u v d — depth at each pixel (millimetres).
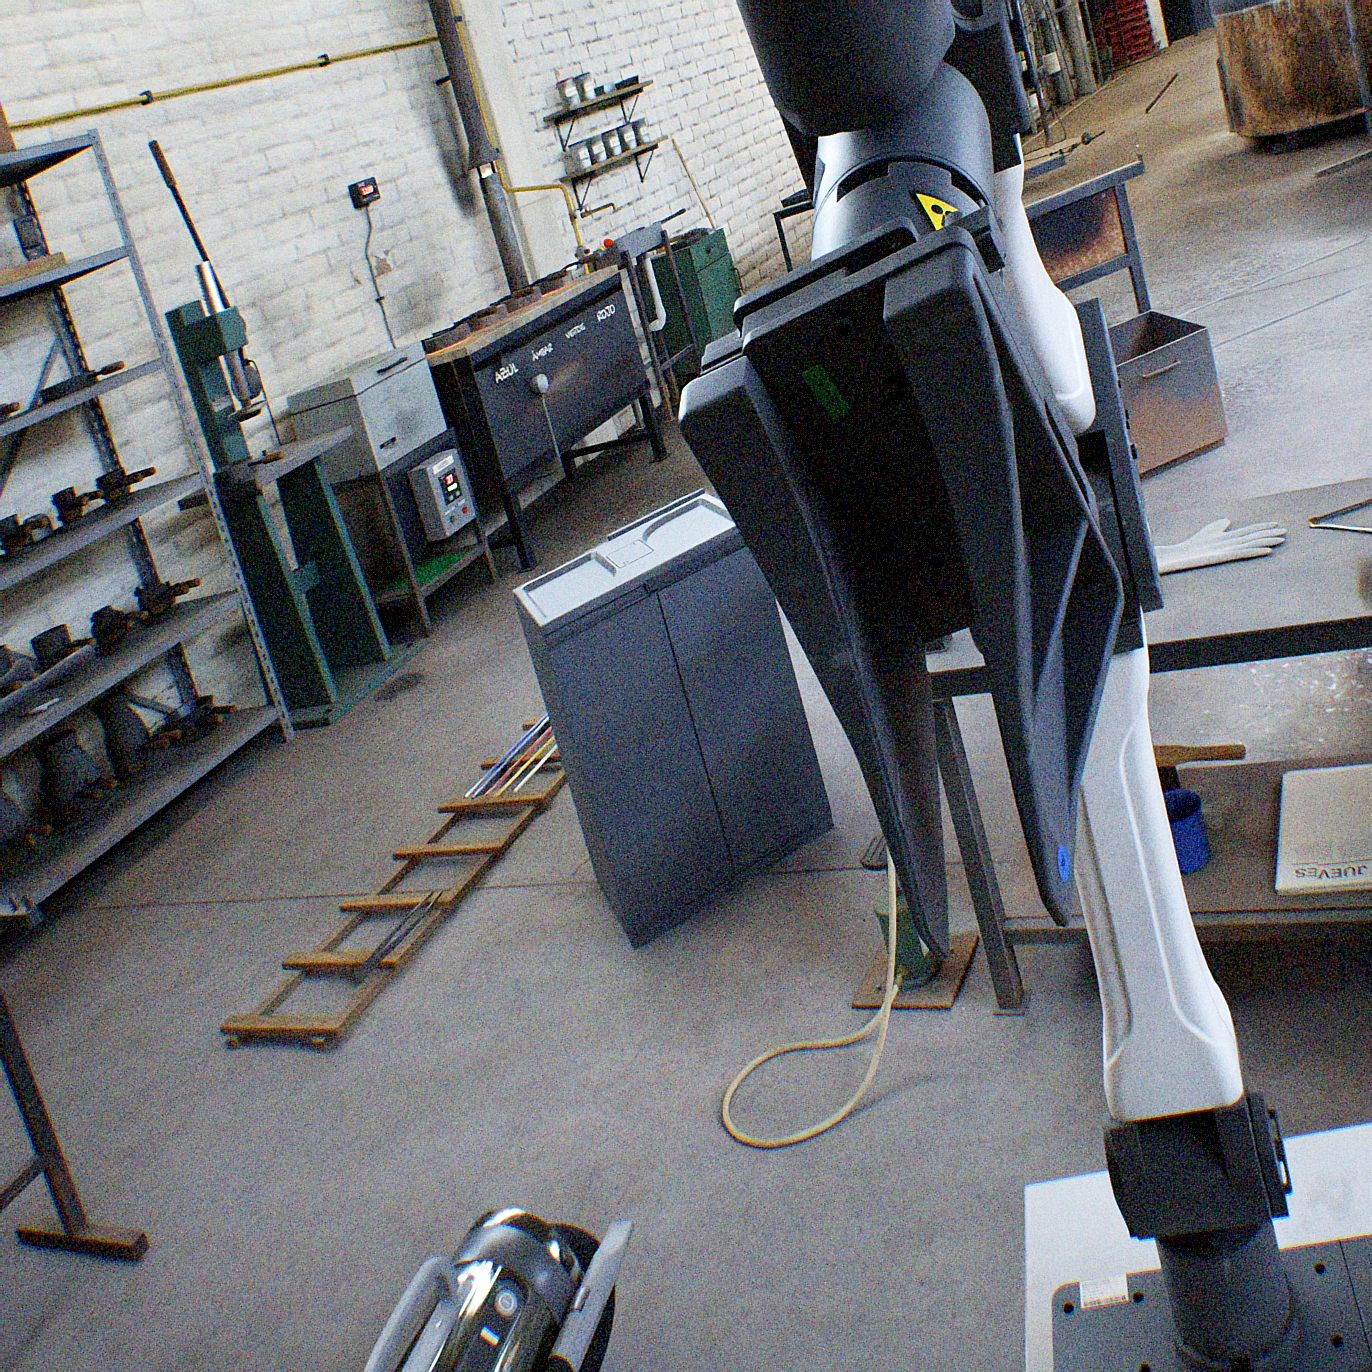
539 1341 1679
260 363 5639
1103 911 632
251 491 4780
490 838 3543
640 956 2780
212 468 5354
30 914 2344
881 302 306
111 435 5000
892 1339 1752
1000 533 300
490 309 5811
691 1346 1854
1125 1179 645
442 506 5461
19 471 4670
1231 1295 668
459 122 6981
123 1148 2820
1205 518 2297
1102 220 4567
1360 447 3829
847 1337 1778
